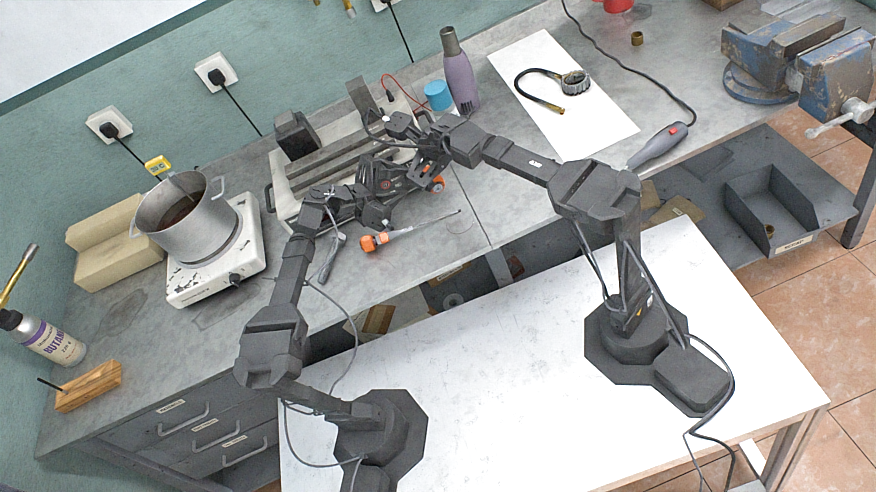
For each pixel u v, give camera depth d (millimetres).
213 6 1470
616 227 828
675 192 1947
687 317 1124
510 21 1634
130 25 1443
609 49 1482
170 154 1726
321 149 1332
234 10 1492
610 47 1485
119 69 1510
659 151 1190
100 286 1544
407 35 1685
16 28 1373
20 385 1364
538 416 1108
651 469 998
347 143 1314
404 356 1290
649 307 1076
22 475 1265
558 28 1610
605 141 1287
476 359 1227
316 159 1315
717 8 1436
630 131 1281
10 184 1630
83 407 1307
